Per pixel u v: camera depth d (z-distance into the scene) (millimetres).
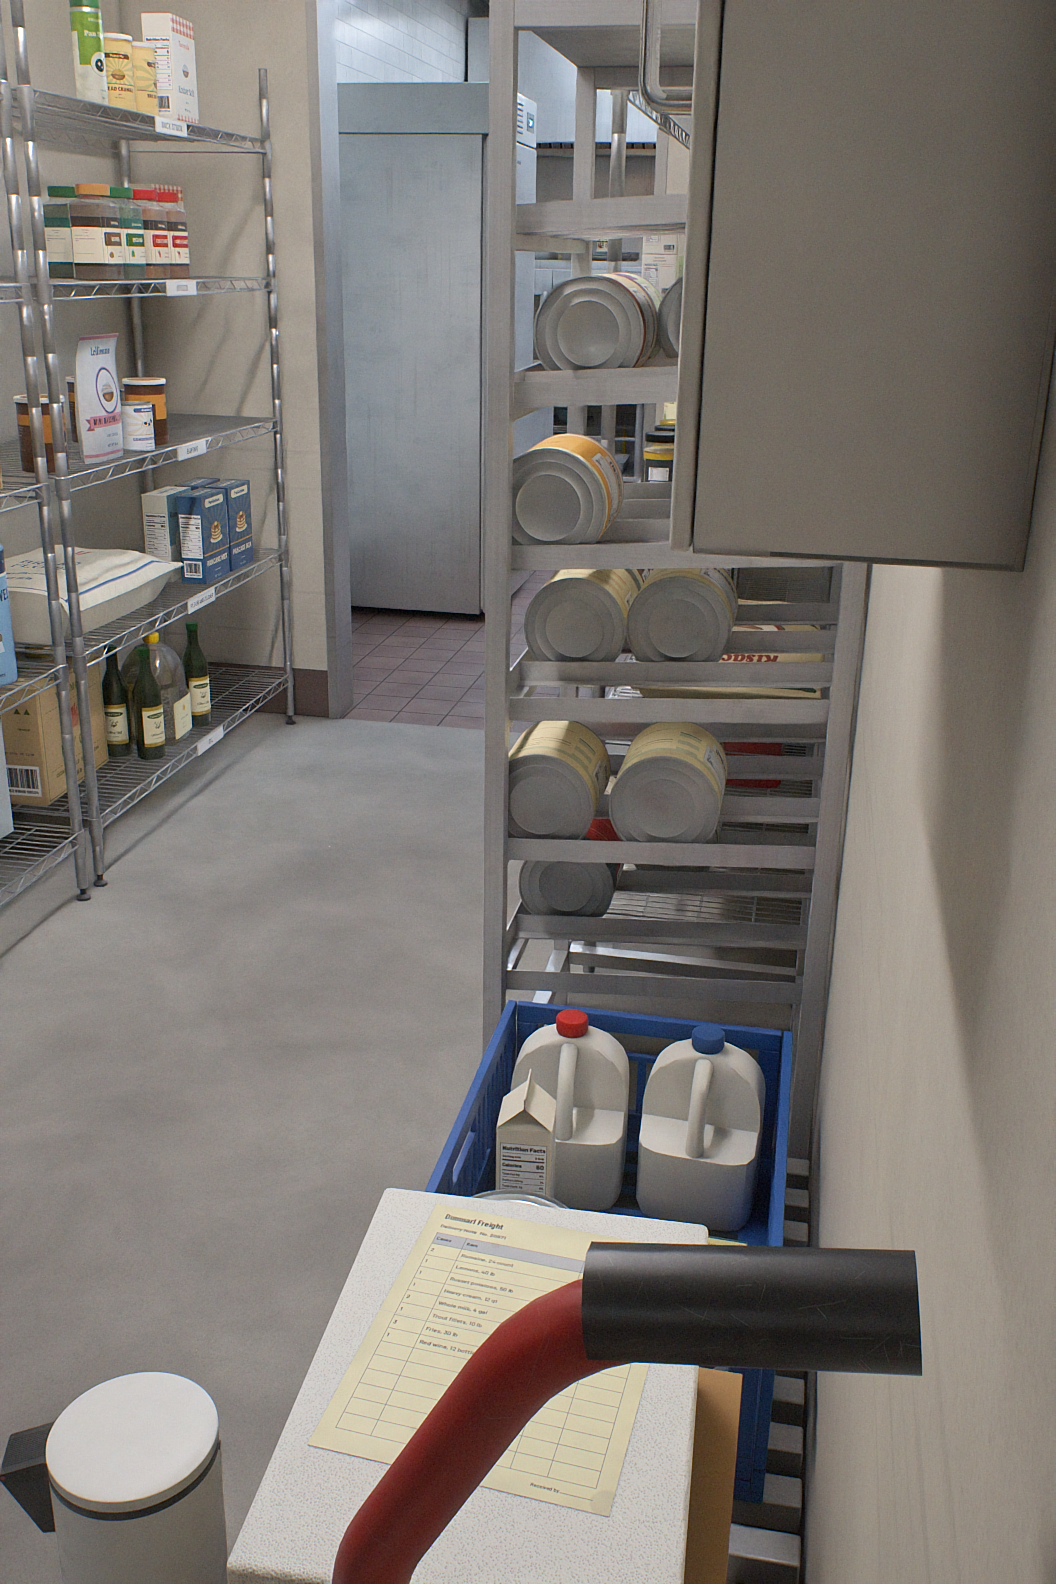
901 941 942
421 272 5350
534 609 2152
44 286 2854
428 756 4218
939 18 496
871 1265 374
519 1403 400
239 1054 2629
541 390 1834
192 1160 2320
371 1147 2362
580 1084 1872
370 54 6059
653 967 2741
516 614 5923
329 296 4135
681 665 2121
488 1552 909
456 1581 889
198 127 3522
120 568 3456
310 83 3915
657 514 2248
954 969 659
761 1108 1838
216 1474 1441
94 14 3027
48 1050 2631
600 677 2152
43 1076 2548
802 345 541
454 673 5065
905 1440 691
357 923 3154
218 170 4046
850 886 1659
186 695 3780
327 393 4198
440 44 7084
